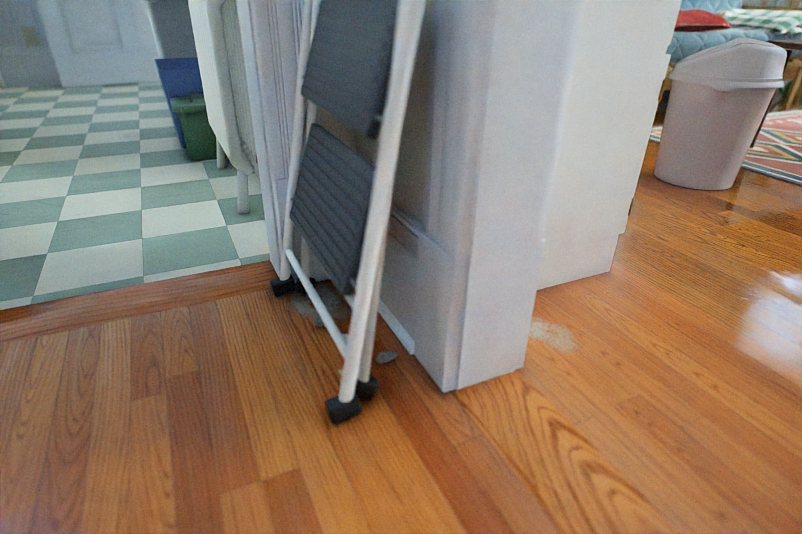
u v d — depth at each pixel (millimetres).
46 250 1319
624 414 832
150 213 1545
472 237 727
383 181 640
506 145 676
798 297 1165
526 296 836
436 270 797
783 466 744
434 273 806
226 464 733
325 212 845
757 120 1682
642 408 844
